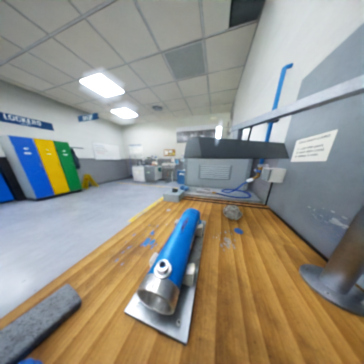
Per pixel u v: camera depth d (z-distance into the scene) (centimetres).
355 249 16.7
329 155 28.7
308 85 38.3
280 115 24.6
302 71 43.8
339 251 18.4
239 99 195.6
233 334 14.8
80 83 215.7
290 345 13.9
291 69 51.2
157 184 410.4
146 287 14.8
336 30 31.7
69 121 307.9
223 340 14.3
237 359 12.9
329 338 14.5
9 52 153.7
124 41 139.0
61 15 114.2
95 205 219.8
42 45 144.1
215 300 18.4
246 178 83.1
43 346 13.8
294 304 17.9
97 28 125.4
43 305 16.6
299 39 47.8
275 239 32.6
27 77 200.4
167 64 172.5
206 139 29.8
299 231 35.5
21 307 17.4
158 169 440.6
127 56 159.1
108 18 116.4
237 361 12.8
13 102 222.1
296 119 42.5
